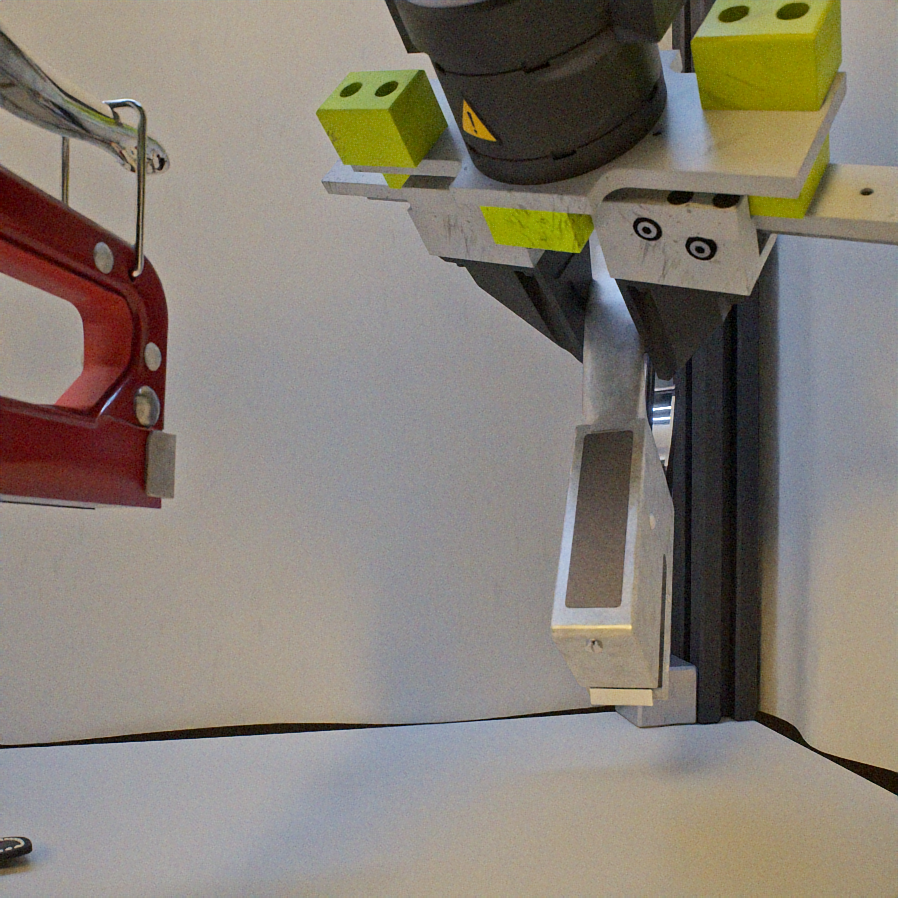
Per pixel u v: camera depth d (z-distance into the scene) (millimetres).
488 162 223
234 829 269
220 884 233
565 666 402
